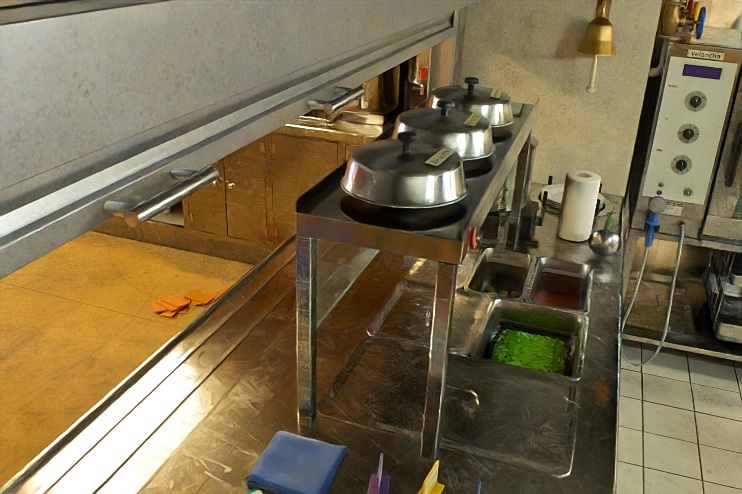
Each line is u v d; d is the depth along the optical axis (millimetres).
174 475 1227
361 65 1639
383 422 1389
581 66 2563
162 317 3407
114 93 681
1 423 2627
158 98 752
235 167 3695
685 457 2605
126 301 3536
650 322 3193
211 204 3847
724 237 2720
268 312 1923
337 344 1646
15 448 2505
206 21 814
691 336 3097
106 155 827
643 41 2455
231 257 4011
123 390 1579
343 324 1730
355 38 1301
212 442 1312
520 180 2082
